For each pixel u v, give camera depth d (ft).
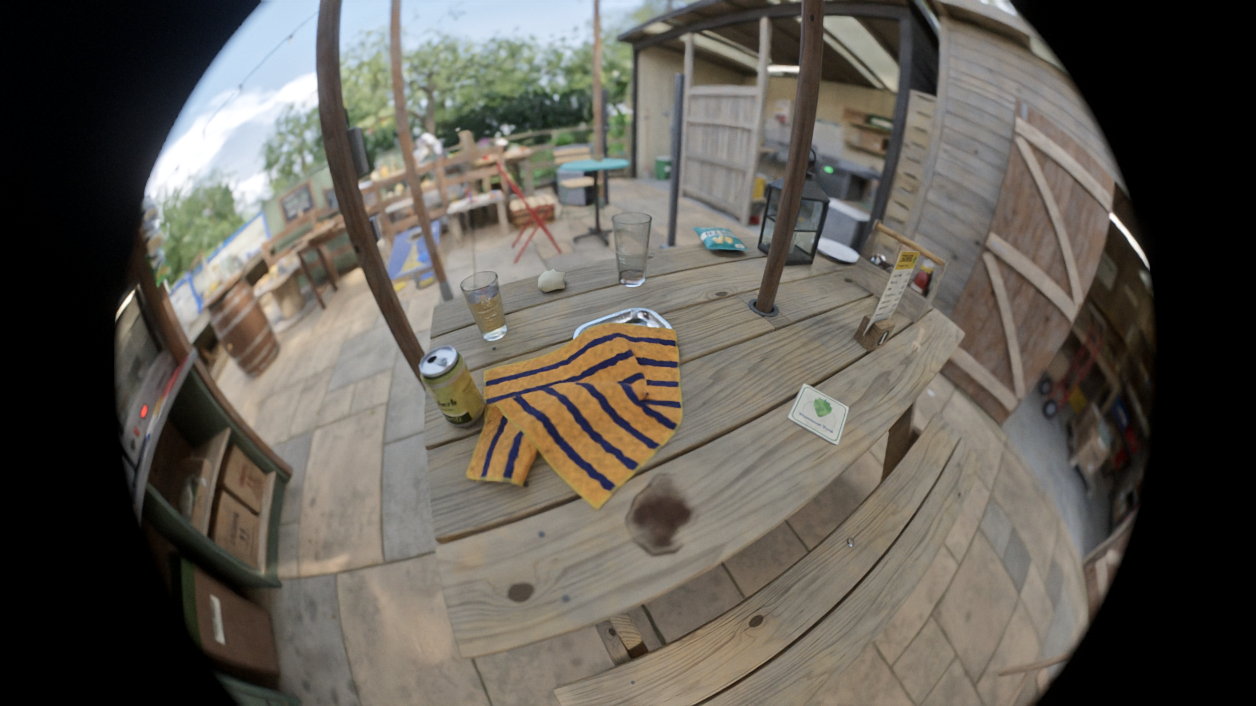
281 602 1.555
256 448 2.397
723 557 0.992
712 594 2.731
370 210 7.875
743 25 7.129
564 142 13.581
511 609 0.830
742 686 1.164
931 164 3.913
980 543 2.370
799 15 4.303
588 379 1.602
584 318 2.029
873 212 5.954
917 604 2.131
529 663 2.126
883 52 4.793
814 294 2.350
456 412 1.277
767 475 1.228
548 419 1.316
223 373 4.777
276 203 5.340
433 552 2.884
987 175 2.758
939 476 2.065
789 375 1.662
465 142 8.390
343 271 9.354
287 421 3.907
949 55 1.790
